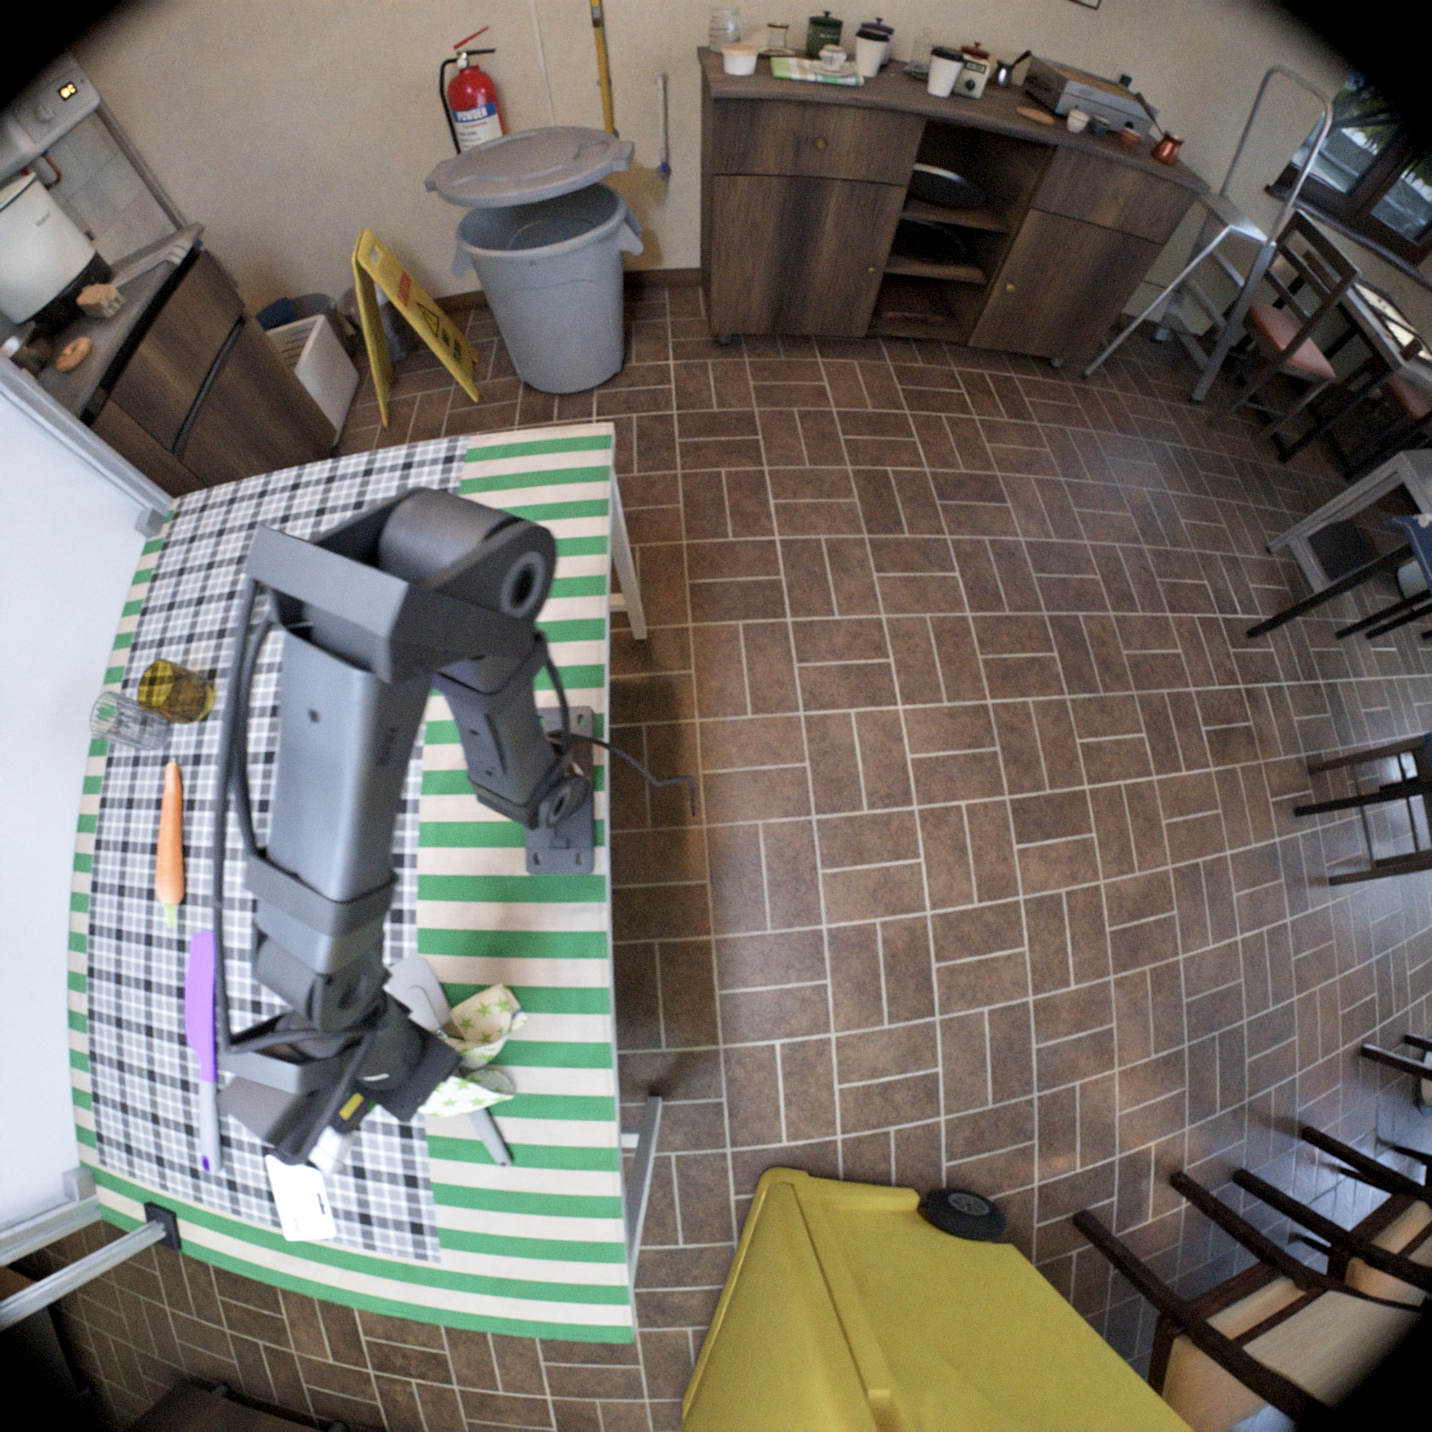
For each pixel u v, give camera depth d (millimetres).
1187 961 1203
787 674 1415
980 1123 1113
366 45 827
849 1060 1165
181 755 607
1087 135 902
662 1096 1143
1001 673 1422
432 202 1374
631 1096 1142
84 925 537
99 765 601
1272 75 661
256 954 243
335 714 205
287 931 235
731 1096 1144
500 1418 859
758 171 1087
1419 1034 1068
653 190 1461
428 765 609
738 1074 1158
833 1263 734
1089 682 1419
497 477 717
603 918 567
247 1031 264
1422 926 1179
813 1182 1032
